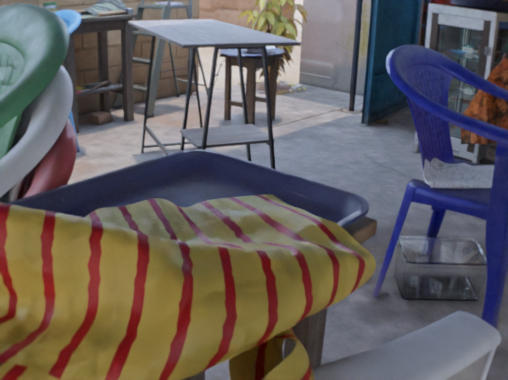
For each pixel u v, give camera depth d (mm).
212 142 2250
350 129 3818
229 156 749
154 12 4229
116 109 4169
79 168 2927
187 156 762
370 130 3816
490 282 1461
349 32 4807
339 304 1796
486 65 2874
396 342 530
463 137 2977
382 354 501
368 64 3765
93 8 3592
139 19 4042
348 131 3767
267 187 697
